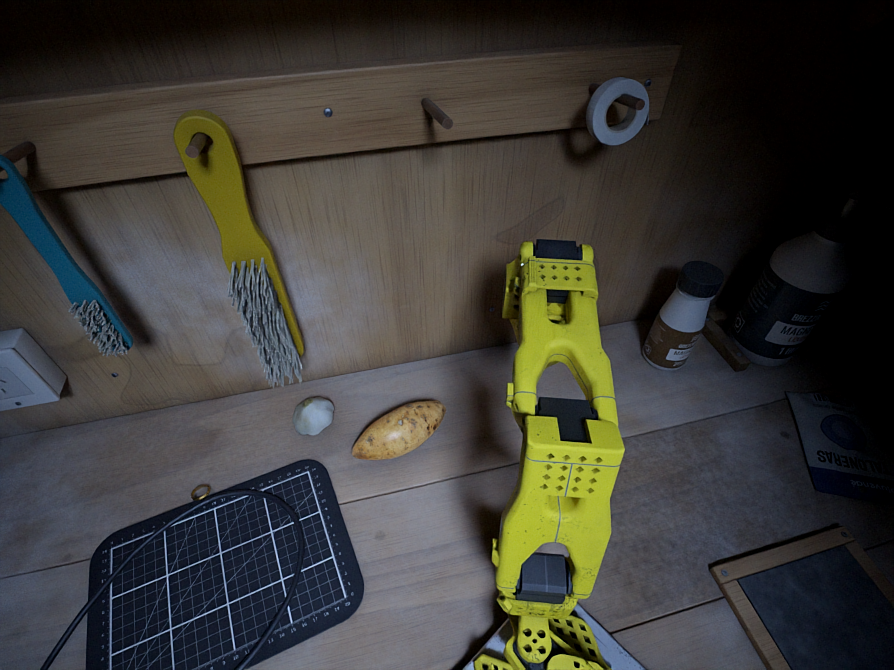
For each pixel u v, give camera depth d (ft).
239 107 1.156
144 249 1.414
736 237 2.015
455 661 1.290
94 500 1.621
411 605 1.390
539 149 1.500
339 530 1.537
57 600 1.395
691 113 1.537
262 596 1.397
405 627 1.349
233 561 1.468
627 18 1.280
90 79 1.085
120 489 1.651
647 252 1.949
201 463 1.723
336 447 1.769
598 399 0.903
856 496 1.599
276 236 1.493
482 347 2.123
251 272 1.285
